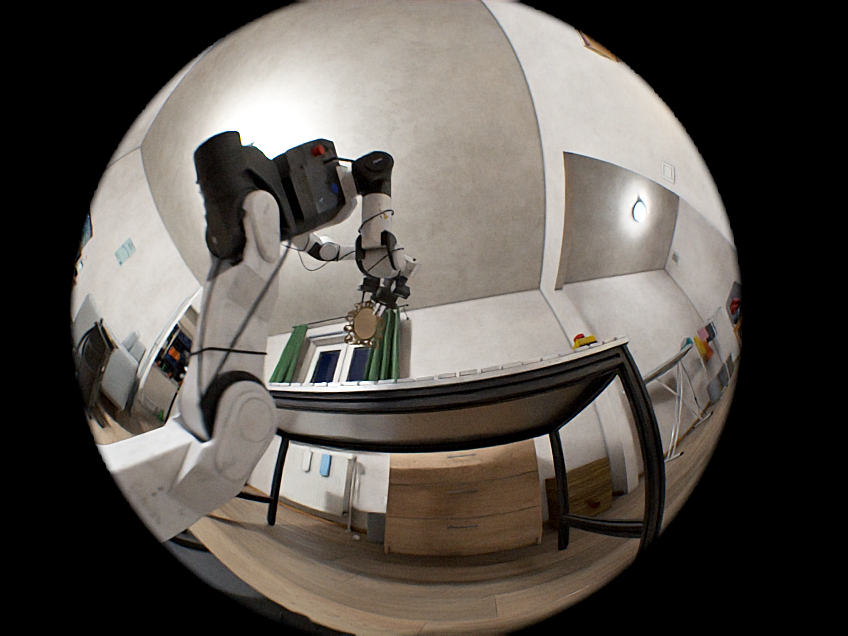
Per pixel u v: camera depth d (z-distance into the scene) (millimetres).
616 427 865
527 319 2134
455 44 562
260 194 268
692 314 920
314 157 416
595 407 1217
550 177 1340
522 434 839
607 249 1813
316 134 1270
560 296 1893
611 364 336
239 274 254
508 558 422
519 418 674
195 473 99
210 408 171
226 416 177
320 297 2668
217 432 156
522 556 394
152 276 1449
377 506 1220
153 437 88
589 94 317
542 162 1328
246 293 275
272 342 3212
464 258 2190
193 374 199
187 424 173
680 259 1140
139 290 1193
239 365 252
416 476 1012
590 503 535
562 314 1858
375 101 1082
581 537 307
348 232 2021
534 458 874
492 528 651
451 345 2210
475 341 2154
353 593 203
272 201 302
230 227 255
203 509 82
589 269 2078
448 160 1474
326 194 465
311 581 216
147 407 1421
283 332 3256
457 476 952
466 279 2385
